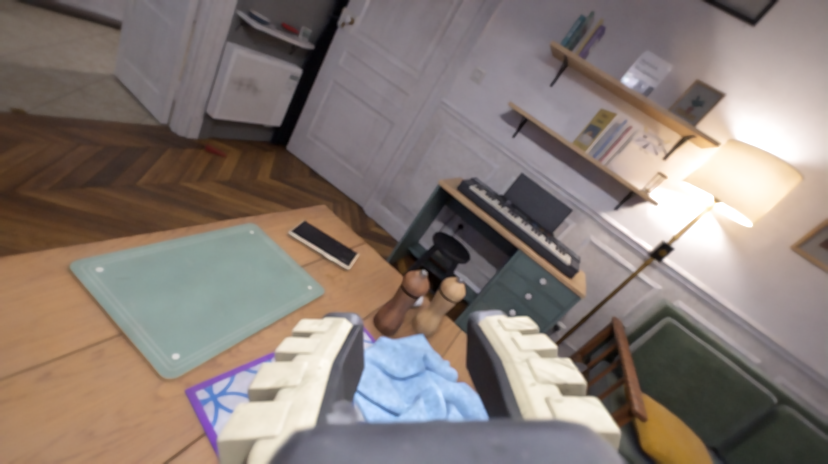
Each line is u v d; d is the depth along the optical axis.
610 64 1.858
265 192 2.165
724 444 1.684
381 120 2.492
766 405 1.572
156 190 1.669
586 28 1.791
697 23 1.676
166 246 0.529
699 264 1.850
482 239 2.344
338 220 0.882
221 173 2.069
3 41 1.925
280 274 0.614
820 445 1.512
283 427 0.066
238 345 0.473
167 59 1.984
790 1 1.530
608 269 2.041
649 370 1.717
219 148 2.278
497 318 0.109
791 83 1.576
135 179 1.650
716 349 1.689
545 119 2.045
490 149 2.216
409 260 2.487
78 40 2.379
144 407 0.363
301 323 0.104
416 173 2.460
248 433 0.064
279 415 0.068
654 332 1.716
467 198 1.951
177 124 2.120
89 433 0.325
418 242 2.527
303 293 0.608
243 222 0.677
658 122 1.814
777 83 1.595
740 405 1.601
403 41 2.289
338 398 0.081
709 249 1.819
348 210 2.579
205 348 0.440
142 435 0.344
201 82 2.025
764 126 1.641
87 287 0.420
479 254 2.373
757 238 1.727
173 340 0.426
